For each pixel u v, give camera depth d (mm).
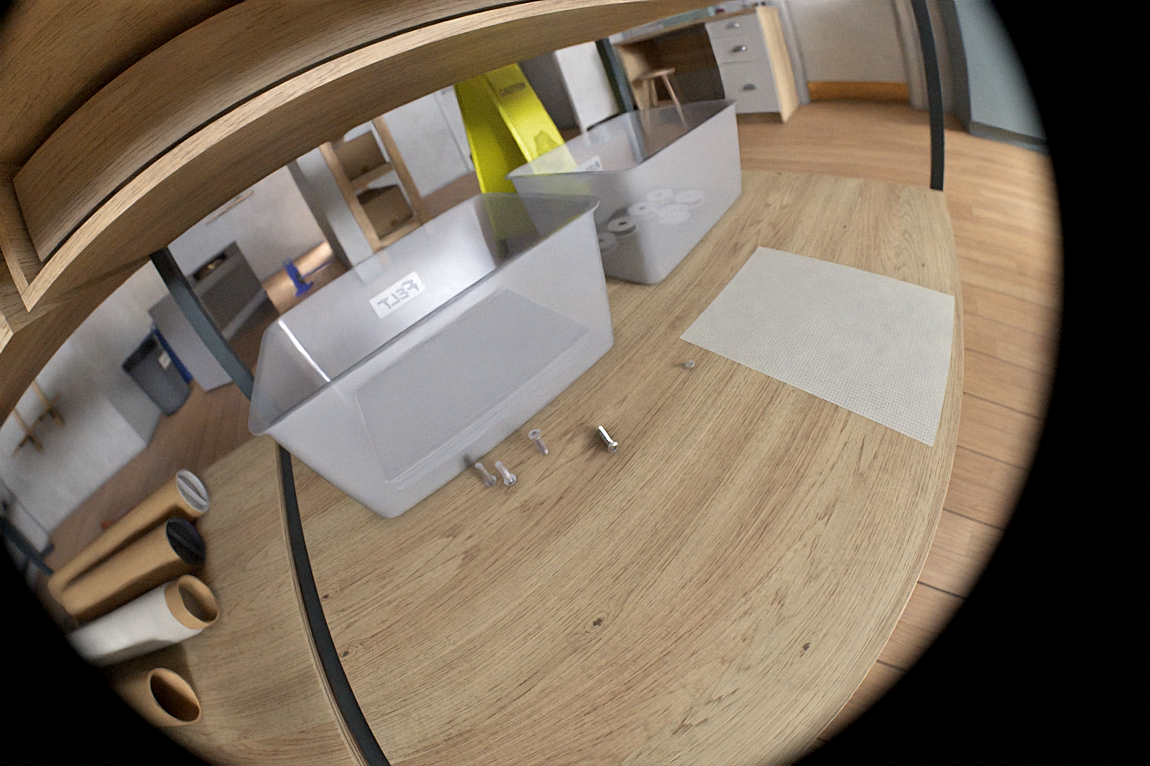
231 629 289
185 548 406
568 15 432
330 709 190
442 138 3876
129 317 1942
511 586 314
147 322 2207
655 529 312
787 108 1803
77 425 1118
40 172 145
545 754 131
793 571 197
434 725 175
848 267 460
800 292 482
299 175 2133
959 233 500
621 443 428
